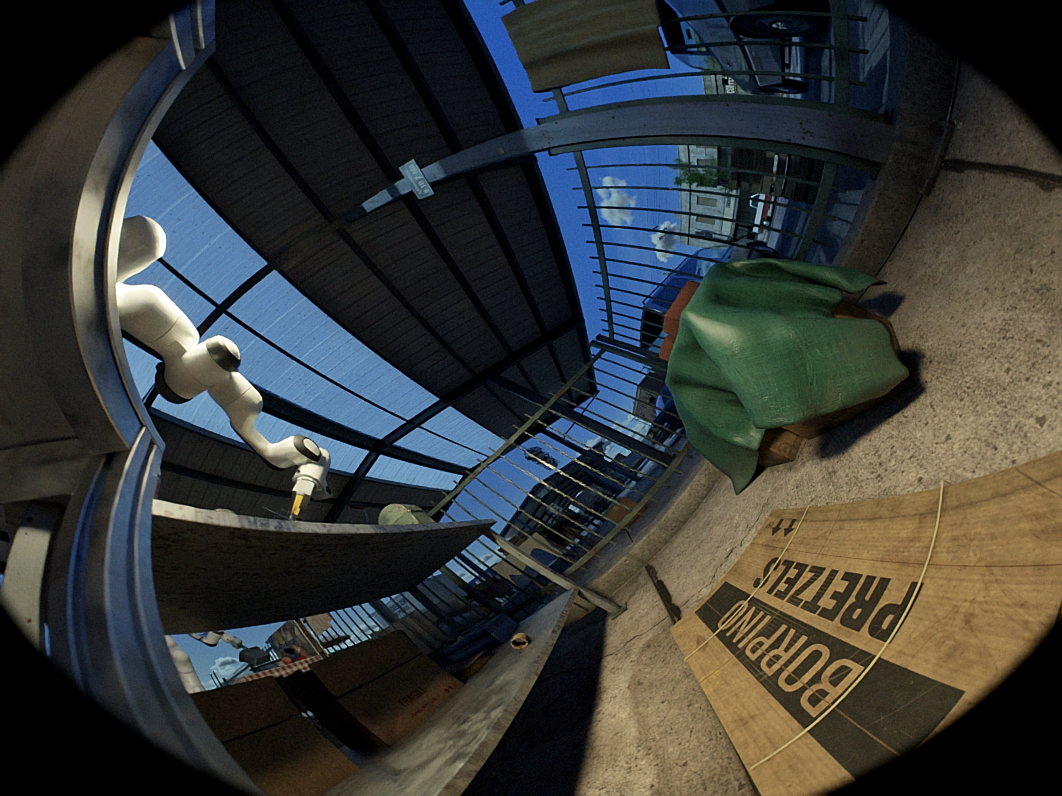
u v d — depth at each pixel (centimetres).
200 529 13.3
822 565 16.5
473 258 419.3
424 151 210.5
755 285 43.7
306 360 359.2
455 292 455.0
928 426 13.4
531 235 441.5
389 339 443.6
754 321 37.3
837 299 31.8
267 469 353.4
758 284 43.2
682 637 24.2
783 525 34.7
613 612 61.9
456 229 354.5
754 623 16.1
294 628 67.9
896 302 26.5
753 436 61.2
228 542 16.9
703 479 116.0
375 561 50.2
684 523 104.1
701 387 69.1
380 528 47.9
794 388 33.1
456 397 632.6
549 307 631.2
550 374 862.0
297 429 411.3
